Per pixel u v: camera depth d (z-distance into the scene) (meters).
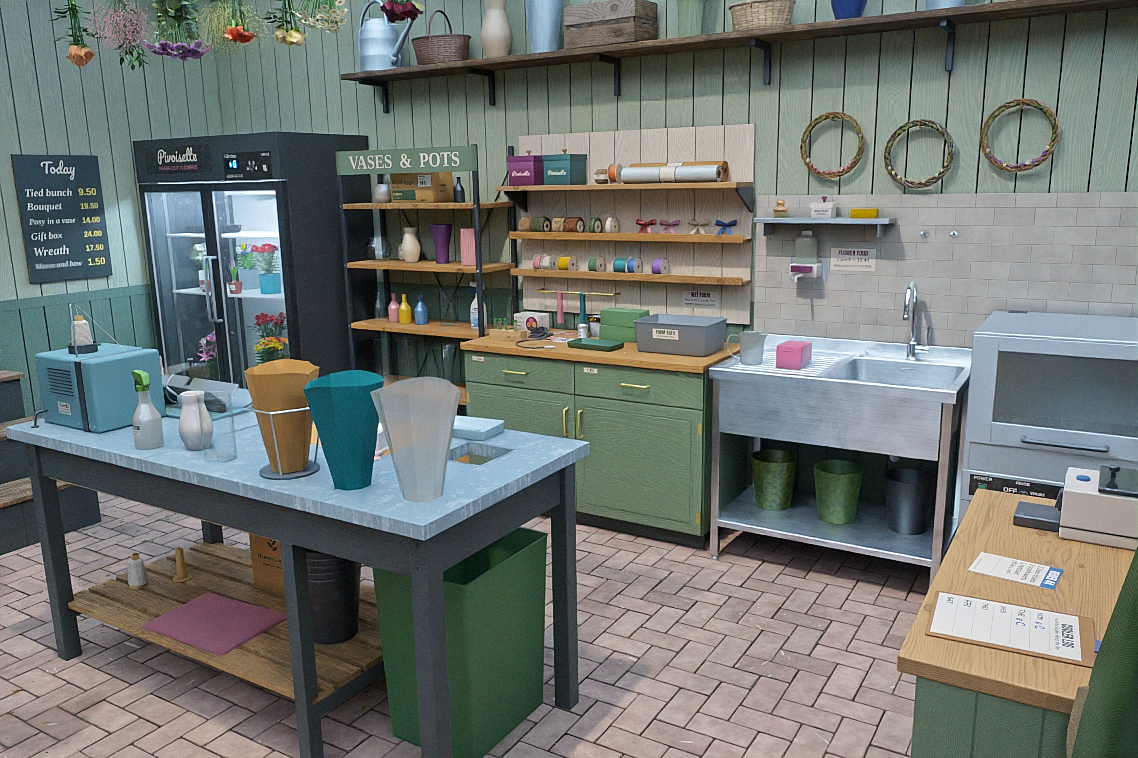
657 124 4.458
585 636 3.425
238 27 2.538
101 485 2.977
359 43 5.066
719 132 4.279
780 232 4.222
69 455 3.047
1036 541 1.863
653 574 3.953
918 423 3.472
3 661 3.327
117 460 2.797
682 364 3.976
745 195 4.163
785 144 4.146
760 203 4.246
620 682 3.106
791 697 2.997
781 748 2.731
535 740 2.795
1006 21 3.590
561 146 4.745
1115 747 1.211
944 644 1.461
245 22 2.576
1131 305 3.542
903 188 3.916
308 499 2.354
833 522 3.960
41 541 3.236
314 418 2.351
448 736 2.374
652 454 4.166
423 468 2.583
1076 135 3.541
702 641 3.374
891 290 4.010
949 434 3.435
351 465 2.385
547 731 2.838
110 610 3.227
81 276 5.374
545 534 2.869
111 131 5.464
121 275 5.610
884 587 3.784
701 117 4.332
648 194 4.536
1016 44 3.588
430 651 2.281
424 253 5.390
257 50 5.810
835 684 3.069
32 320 5.175
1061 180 3.598
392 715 2.799
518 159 4.671
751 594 3.746
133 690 3.116
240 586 3.401
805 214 4.144
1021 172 3.668
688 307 4.542
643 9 4.193
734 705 2.959
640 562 4.082
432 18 4.777
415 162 4.845
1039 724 1.343
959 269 3.845
